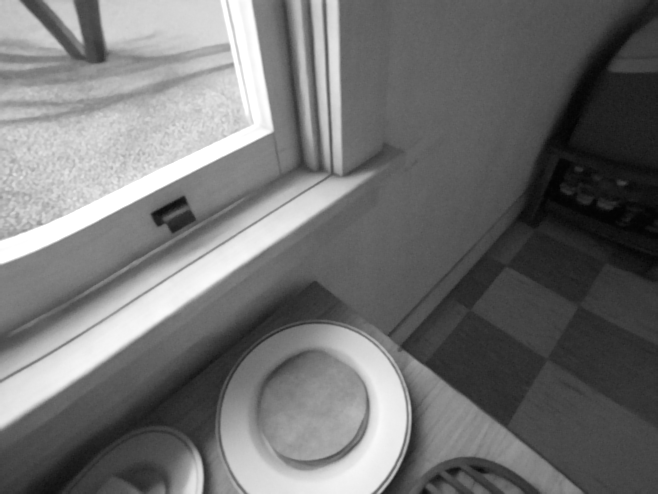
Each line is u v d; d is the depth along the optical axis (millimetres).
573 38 1062
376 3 411
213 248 444
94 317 379
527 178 1587
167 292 399
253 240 449
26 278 354
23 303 364
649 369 1244
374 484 389
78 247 373
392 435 424
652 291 1451
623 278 1495
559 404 1162
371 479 393
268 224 469
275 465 414
